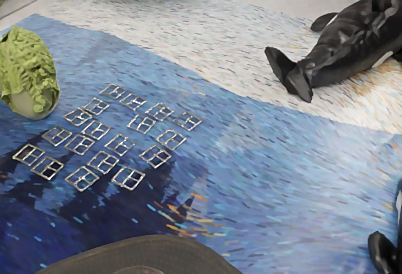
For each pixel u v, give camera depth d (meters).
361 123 0.635
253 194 0.531
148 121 0.637
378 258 0.440
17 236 0.484
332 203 0.520
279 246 0.475
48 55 0.578
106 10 0.919
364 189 0.537
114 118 0.642
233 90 0.696
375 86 0.707
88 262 0.453
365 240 0.480
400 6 0.747
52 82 0.602
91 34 0.839
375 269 0.452
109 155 0.575
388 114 0.651
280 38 0.827
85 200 0.524
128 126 0.621
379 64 0.728
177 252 0.443
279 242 0.479
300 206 0.517
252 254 0.467
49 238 0.482
